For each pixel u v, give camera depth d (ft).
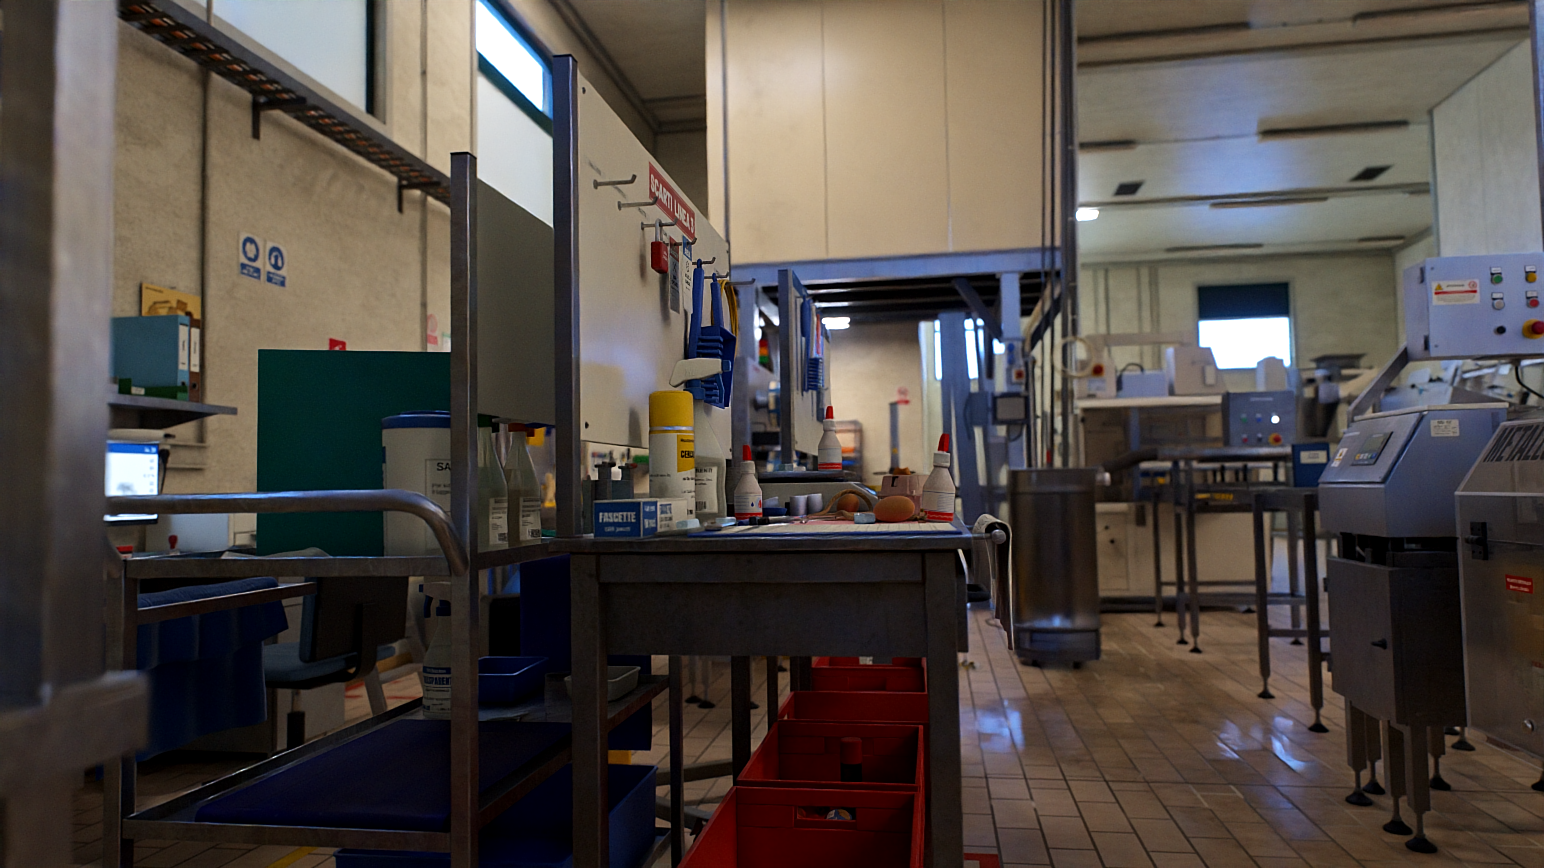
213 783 4.603
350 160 16.735
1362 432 9.332
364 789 4.364
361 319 16.934
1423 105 35.089
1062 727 12.583
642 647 3.937
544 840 6.951
